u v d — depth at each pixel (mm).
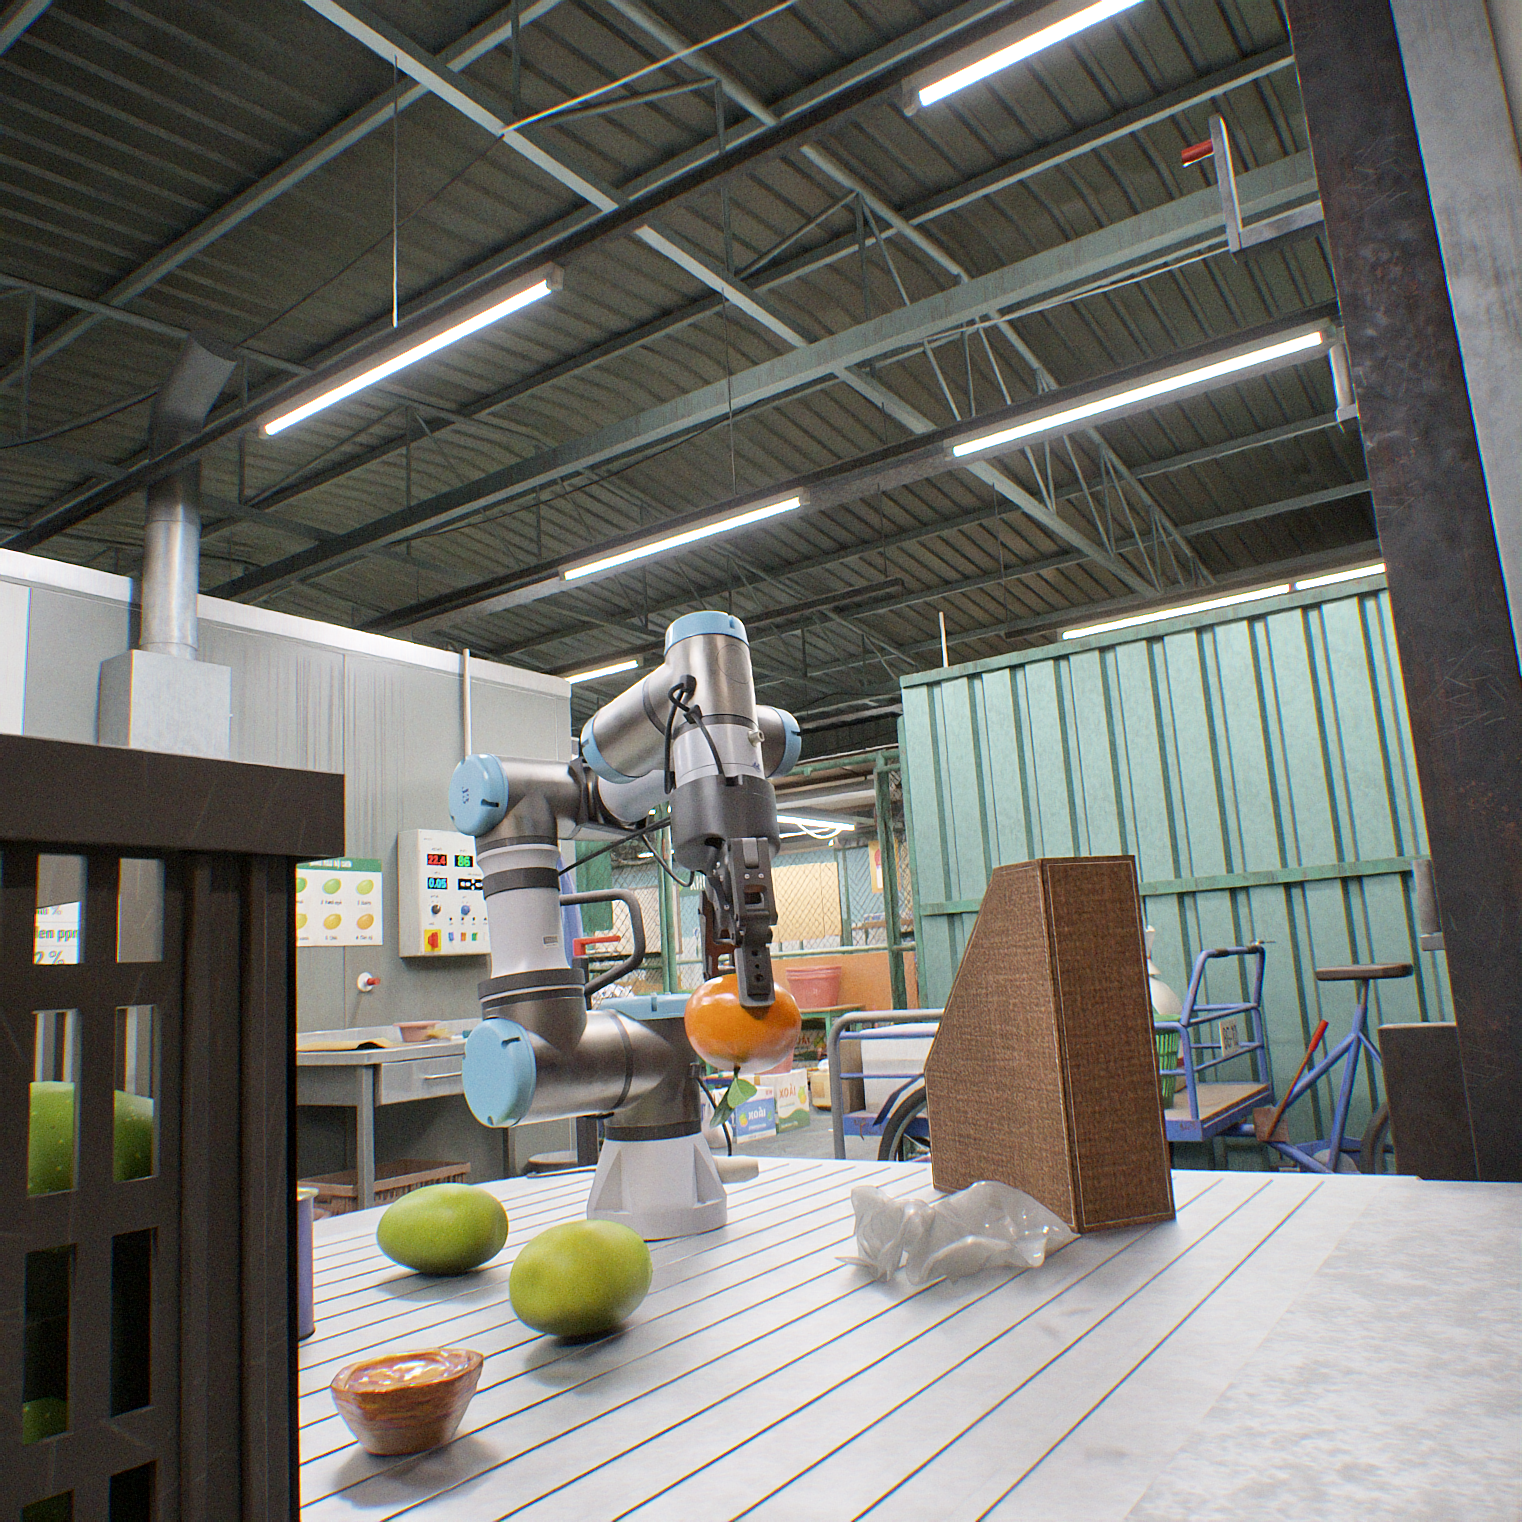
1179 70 5455
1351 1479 470
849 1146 6945
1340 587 4399
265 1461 366
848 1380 646
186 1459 348
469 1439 593
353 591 11725
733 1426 590
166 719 3825
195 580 4010
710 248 6612
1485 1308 668
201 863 381
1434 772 1134
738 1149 7111
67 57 4514
